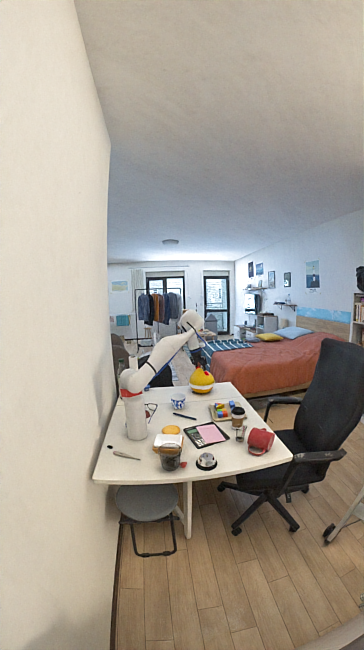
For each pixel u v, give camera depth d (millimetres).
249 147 1296
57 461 508
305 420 1102
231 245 4931
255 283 5716
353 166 1177
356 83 369
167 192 2197
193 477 693
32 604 137
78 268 830
